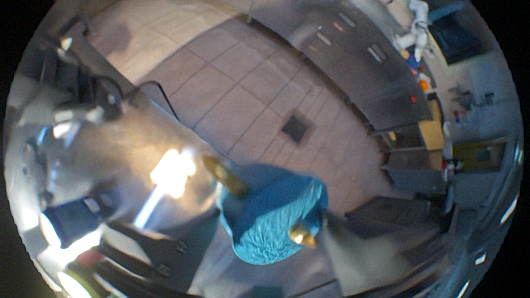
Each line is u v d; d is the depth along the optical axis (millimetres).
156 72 957
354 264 56
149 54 933
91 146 155
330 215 94
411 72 737
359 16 652
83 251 84
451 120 1059
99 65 159
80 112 95
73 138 138
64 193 116
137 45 886
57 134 110
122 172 176
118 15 748
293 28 1067
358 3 628
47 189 89
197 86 1069
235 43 1210
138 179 185
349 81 1253
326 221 94
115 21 747
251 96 1210
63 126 118
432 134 963
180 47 1033
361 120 1672
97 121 150
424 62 828
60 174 116
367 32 740
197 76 1073
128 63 862
